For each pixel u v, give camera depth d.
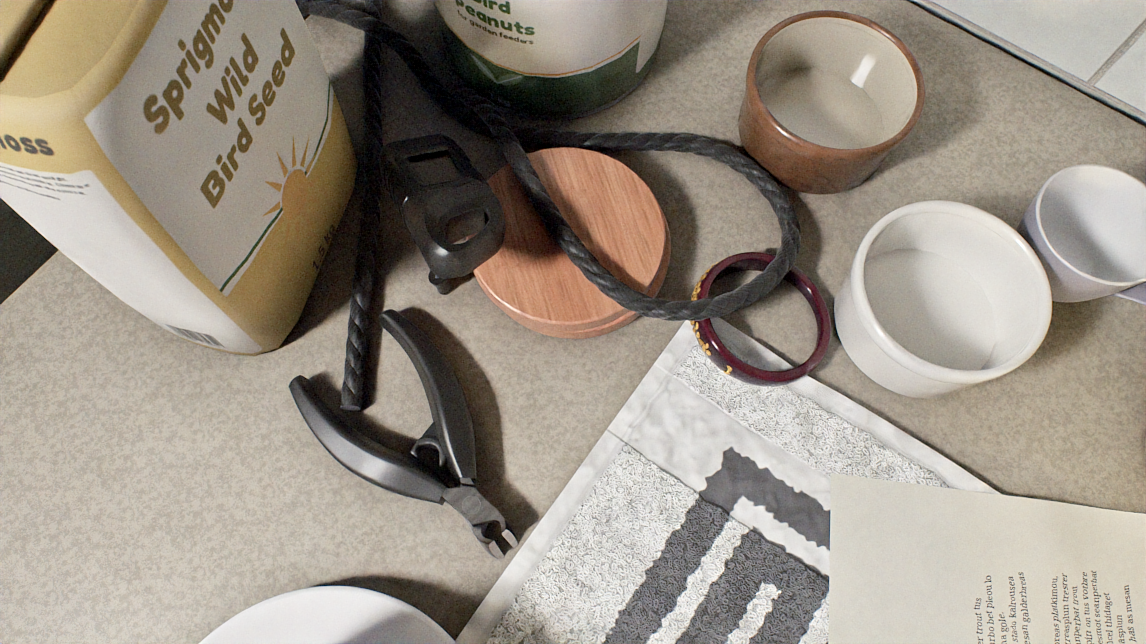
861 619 0.365
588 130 0.462
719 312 0.393
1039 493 0.393
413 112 0.464
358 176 0.448
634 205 0.420
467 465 0.376
